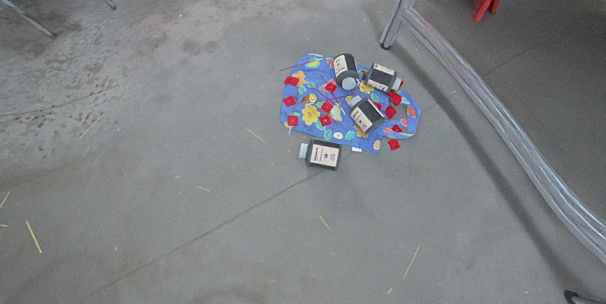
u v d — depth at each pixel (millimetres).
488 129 805
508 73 950
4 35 855
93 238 566
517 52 1028
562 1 1301
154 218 609
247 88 801
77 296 507
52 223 572
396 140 752
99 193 619
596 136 842
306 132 743
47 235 558
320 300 560
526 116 853
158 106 754
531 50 1052
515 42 1063
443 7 1112
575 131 846
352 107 699
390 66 886
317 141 650
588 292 591
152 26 921
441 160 739
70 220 579
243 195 656
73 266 533
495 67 957
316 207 657
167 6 983
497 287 583
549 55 1051
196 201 639
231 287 558
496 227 657
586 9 1268
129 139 698
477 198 693
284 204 654
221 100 776
